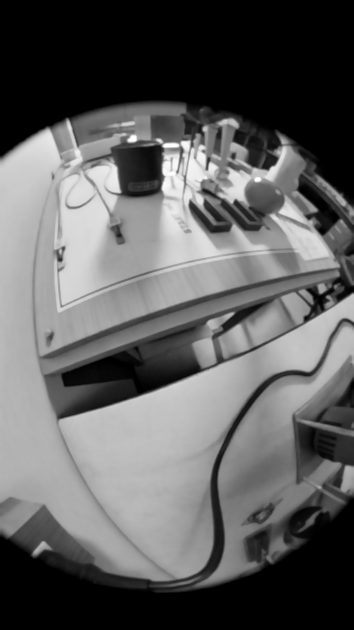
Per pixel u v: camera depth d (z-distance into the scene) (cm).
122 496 14.1
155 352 76.9
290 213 19.7
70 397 22.3
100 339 16.6
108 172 21.1
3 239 11.7
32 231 19.5
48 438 13.6
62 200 19.7
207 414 16.0
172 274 15.9
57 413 17.5
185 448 15.3
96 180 20.8
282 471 14.1
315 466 13.2
